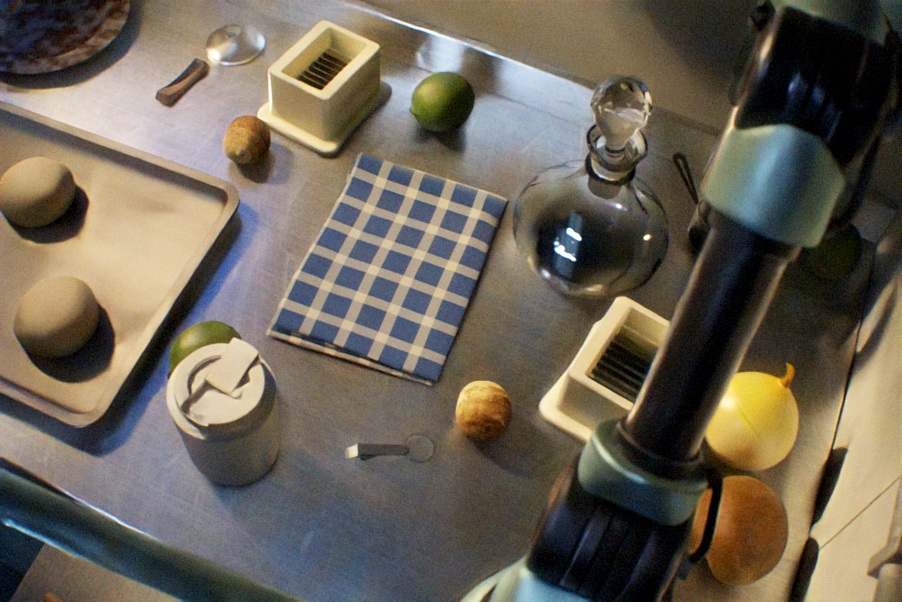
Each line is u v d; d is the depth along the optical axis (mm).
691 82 1018
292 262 983
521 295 983
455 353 941
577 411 887
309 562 820
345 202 1019
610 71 1053
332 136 1058
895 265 945
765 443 834
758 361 961
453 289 973
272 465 865
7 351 899
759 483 823
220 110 1087
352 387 913
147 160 1013
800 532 864
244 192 1026
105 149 1022
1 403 873
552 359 946
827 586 749
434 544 837
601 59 1045
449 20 1090
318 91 1012
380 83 1112
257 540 826
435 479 870
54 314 876
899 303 878
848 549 738
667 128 1060
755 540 790
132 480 845
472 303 973
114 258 966
